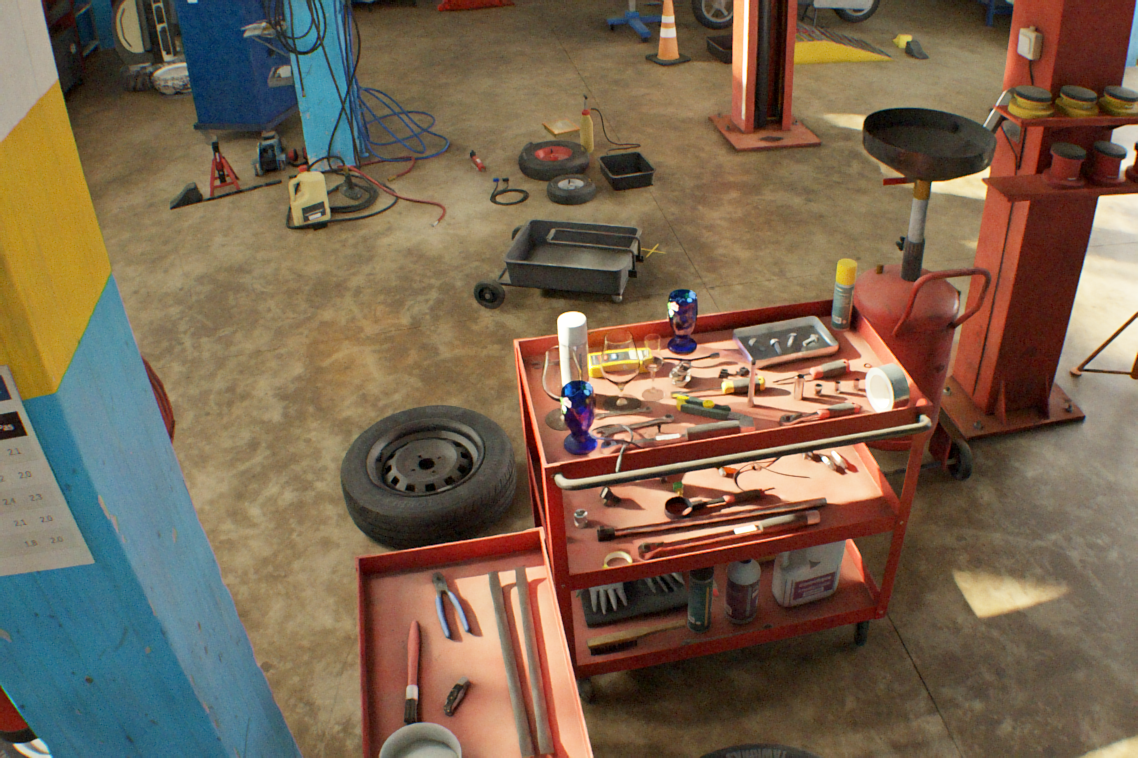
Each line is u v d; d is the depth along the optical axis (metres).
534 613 1.904
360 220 4.933
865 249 4.534
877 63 6.955
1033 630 2.675
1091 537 2.964
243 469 3.351
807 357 2.395
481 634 1.863
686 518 2.424
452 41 7.643
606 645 2.523
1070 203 2.970
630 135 5.749
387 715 1.709
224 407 3.654
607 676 2.619
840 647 2.670
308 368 3.849
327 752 2.420
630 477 1.998
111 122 6.658
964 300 4.152
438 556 2.004
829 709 2.503
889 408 2.175
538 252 4.394
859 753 2.387
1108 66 2.686
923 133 2.771
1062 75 2.678
